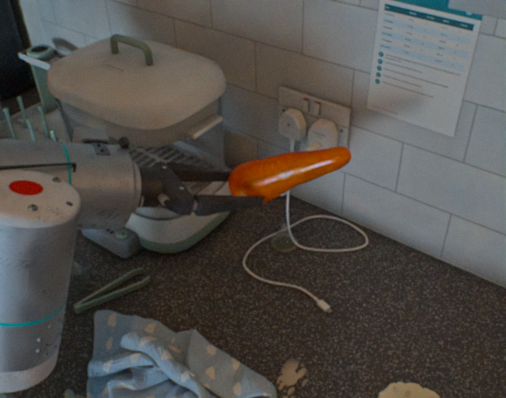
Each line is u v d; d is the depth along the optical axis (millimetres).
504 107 795
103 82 885
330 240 1047
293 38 959
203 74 910
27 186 532
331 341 869
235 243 1047
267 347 863
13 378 568
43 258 519
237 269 994
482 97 808
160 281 976
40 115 1429
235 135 1173
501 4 422
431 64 829
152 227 985
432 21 796
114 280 980
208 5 1039
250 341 872
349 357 845
